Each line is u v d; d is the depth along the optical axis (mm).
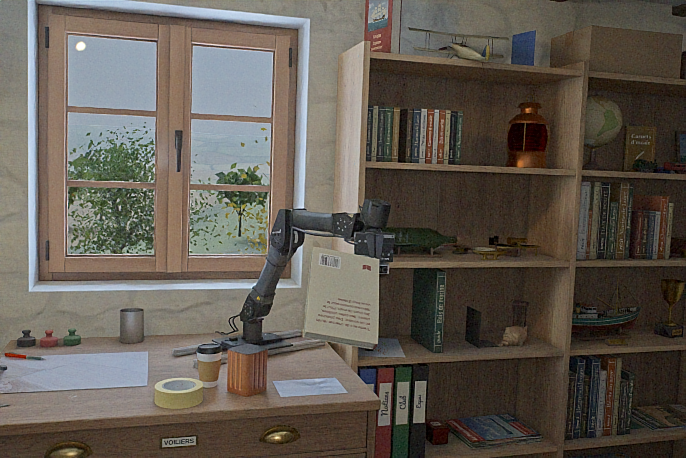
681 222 2810
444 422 2574
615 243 2429
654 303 2810
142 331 2164
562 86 2391
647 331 2705
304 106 2390
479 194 2535
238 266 2500
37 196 2292
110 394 1667
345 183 2228
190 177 2441
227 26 2431
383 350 2273
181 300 2280
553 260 2338
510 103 2536
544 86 2501
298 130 2484
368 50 2057
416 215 2471
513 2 2528
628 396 2512
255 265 2517
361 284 1539
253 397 1684
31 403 1586
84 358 1949
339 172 2302
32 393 1653
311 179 2370
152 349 2076
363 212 1760
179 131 2376
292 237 1937
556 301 2410
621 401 2501
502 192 2562
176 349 2014
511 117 2543
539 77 2348
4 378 1749
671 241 2735
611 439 2469
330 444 1713
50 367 1855
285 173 2517
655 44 2367
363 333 1455
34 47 2199
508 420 2546
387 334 2483
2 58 2066
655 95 2715
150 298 2254
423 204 2475
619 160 2696
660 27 2722
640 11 2686
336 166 2341
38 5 2252
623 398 2500
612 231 2421
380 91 2388
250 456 1656
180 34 2354
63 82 2274
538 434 2421
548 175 2469
